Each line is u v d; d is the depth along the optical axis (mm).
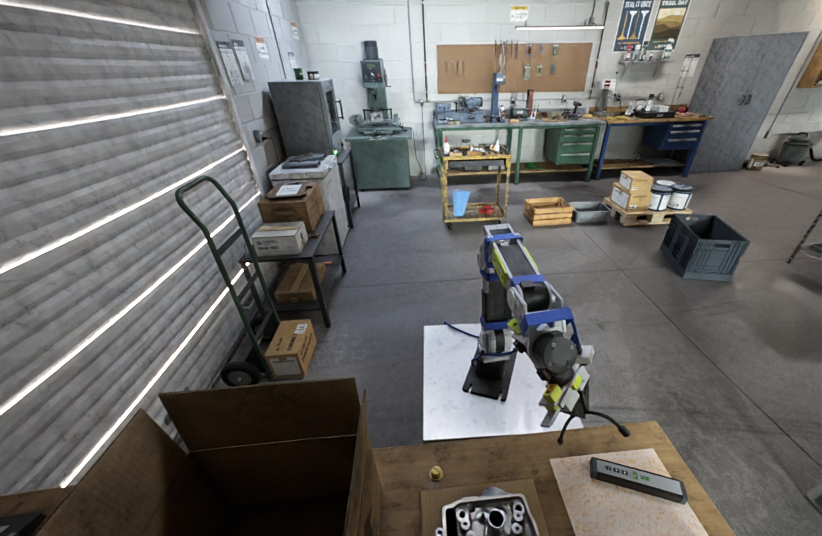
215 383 2084
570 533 658
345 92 4941
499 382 1002
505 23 4686
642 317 2587
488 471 757
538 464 768
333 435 597
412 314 2650
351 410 574
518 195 4845
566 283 2981
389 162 4847
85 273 1393
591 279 3030
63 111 1387
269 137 3291
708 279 2990
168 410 537
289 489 676
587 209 4241
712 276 2970
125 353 1535
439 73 4906
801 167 5798
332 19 4481
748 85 4994
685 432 1802
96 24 1567
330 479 671
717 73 4984
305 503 703
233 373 1978
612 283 2974
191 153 2071
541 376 660
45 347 1249
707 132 5298
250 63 3022
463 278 3065
